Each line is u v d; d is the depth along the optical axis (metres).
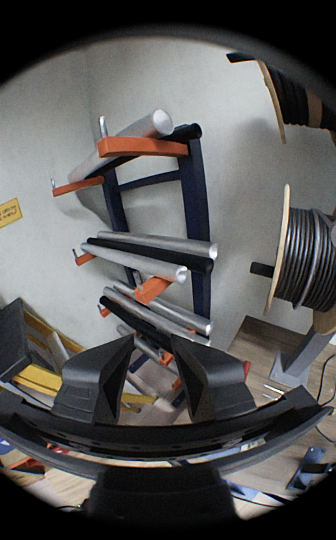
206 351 0.086
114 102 0.499
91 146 0.763
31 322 0.720
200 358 0.076
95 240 0.859
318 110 0.069
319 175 0.259
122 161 0.540
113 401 0.076
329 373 0.323
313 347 0.297
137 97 0.429
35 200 0.642
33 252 0.721
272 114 0.237
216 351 0.084
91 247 0.750
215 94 0.287
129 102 0.465
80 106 0.550
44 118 0.437
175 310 0.821
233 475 0.171
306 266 0.198
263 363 0.477
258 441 0.233
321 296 0.194
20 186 0.541
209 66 0.202
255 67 0.131
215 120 0.360
